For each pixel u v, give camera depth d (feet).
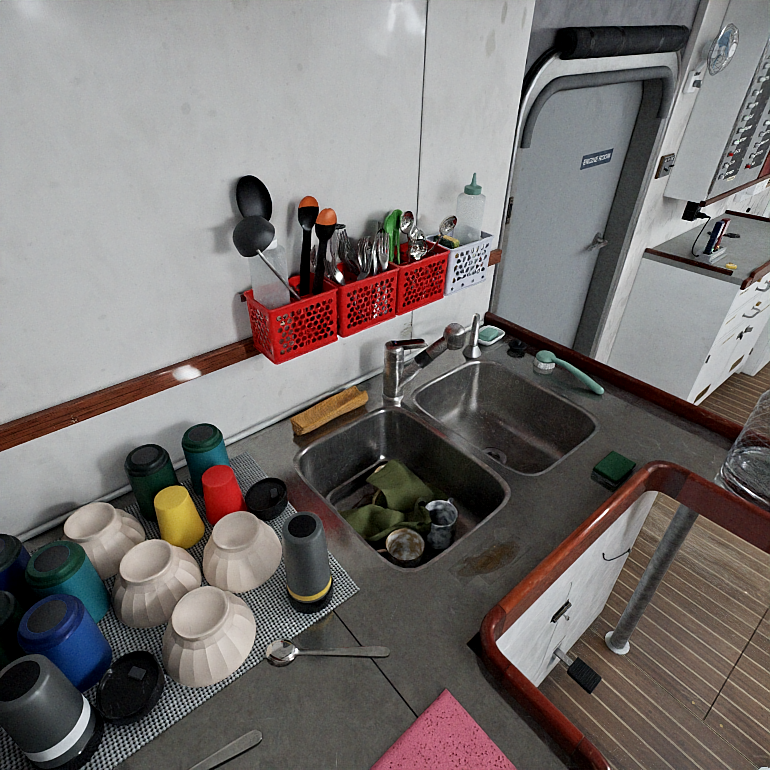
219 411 3.906
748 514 3.443
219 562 2.969
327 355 4.399
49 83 2.402
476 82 4.104
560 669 5.600
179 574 2.907
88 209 2.727
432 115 3.959
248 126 3.077
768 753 5.017
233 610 2.702
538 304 7.192
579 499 3.632
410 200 4.215
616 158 6.761
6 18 2.223
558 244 6.795
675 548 4.690
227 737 2.416
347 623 2.865
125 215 2.856
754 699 5.401
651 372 8.582
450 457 4.183
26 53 2.309
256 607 2.933
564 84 4.781
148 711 2.423
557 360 4.916
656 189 7.207
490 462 3.931
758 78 6.323
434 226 4.542
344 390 4.459
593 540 3.450
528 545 3.305
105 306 3.006
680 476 3.715
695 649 5.807
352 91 3.425
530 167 5.632
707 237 8.474
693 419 4.348
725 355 8.669
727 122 6.560
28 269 2.675
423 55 3.667
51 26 2.323
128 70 2.573
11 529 3.259
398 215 3.961
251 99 3.019
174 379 3.450
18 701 1.977
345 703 2.533
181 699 2.548
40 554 2.657
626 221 7.194
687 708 5.315
